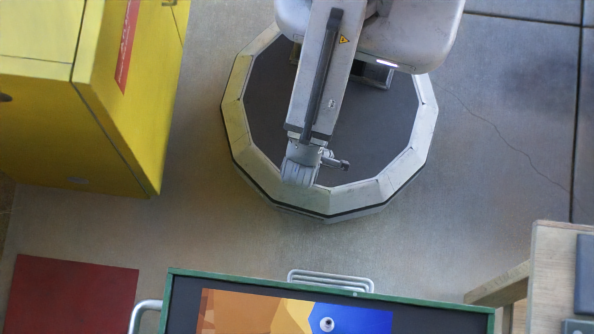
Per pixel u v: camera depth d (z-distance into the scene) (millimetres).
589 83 2859
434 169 2794
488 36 2891
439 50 1724
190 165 2792
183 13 2685
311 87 1744
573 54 2880
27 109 1919
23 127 2073
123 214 2757
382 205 2593
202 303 1754
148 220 2753
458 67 2868
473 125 2826
